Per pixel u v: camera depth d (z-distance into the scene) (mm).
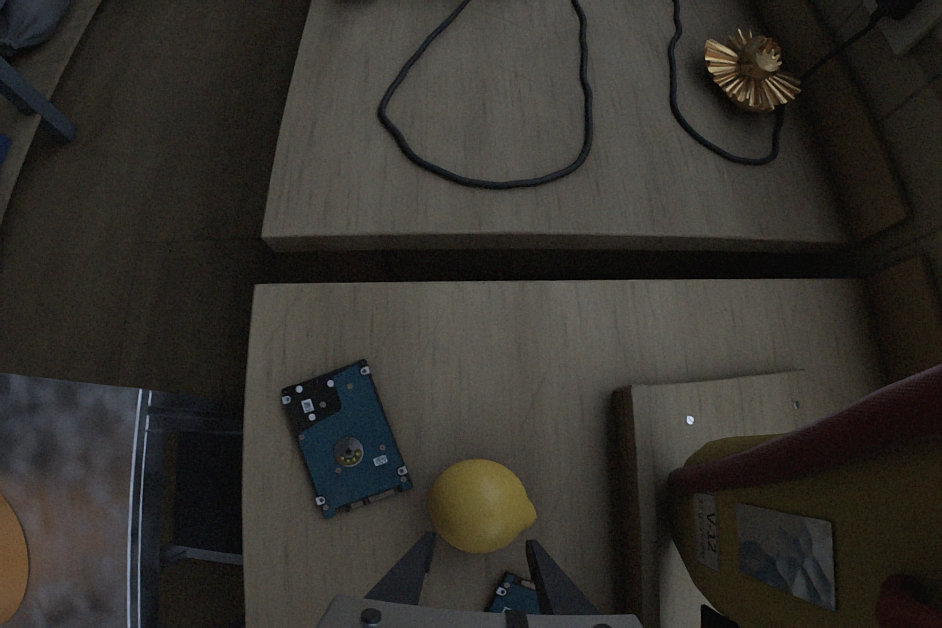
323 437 294
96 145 1321
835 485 145
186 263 1218
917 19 287
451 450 305
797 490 166
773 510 178
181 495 805
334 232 349
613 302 349
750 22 491
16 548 276
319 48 410
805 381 323
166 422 386
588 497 302
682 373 336
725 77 420
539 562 183
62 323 1118
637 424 287
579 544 290
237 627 515
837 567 136
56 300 1138
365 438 297
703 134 414
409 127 385
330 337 323
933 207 310
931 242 314
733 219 385
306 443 292
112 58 1454
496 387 322
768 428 308
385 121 379
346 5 433
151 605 319
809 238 389
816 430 151
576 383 327
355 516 285
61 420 329
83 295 1153
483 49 423
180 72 1443
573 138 396
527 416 317
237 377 1133
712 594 221
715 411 310
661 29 462
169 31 1512
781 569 166
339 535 280
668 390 312
